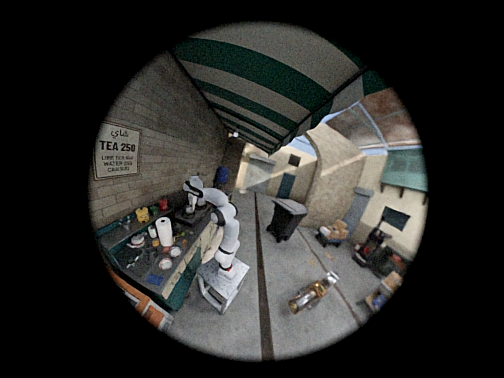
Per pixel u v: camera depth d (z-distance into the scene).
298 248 2.304
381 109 1.321
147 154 0.583
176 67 0.412
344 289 1.113
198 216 1.157
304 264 1.771
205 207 1.437
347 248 2.572
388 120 1.379
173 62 0.356
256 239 2.322
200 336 0.382
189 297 0.721
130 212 0.499
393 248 1.196
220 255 0.544
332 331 0.486
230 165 2.927
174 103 0.633
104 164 0.246
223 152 2.723
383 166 2.186
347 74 0.197
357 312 0.636
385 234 1.373
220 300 0.714
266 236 2.547
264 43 0.210
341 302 0.874
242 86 0.574
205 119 1.286
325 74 0.256
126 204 0.458
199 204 1.299
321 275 1.486
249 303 0.884
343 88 0.260
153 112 0.478
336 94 0.317
